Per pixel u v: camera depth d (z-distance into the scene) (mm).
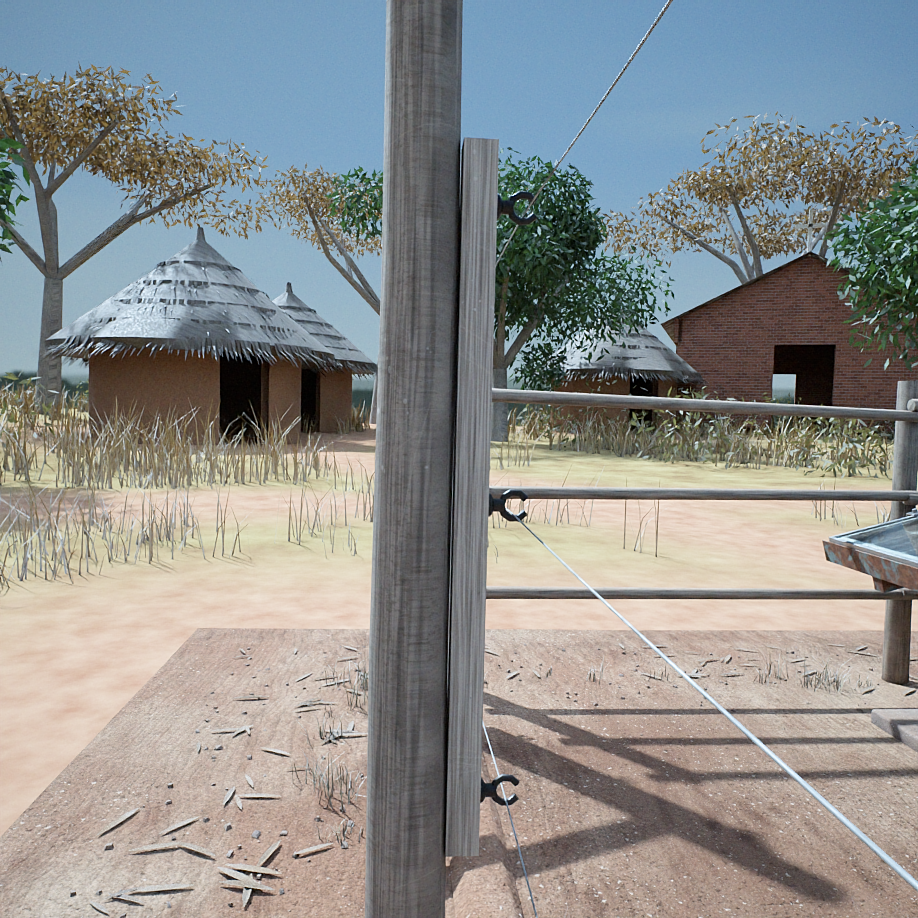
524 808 1581
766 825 1539
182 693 2171
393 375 859
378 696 881
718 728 2023
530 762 1793
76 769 1700
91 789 1614
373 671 888
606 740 1928
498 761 1794
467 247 871
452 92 852
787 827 1534
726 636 2898
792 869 1390
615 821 1539
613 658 2594
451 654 897
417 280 847
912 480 2372
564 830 1501
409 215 845
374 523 888
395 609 866
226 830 1470
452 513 917
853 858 1431
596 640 2802
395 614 866
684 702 2206
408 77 837
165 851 1396
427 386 855
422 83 835
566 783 1694
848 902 1299
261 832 1467
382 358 873
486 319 877
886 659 2428
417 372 851
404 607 864
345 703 2125
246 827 1483
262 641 2684
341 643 2682
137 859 1368
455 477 885
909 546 1961
